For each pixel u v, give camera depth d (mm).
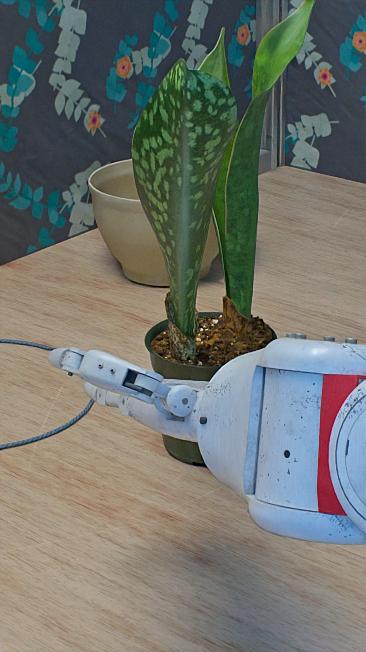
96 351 751
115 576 909
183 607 876
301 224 1558
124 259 1374
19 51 1389
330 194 1658
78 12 1441
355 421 598
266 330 1039
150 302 1349
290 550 935
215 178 894
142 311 1329
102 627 858
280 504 640
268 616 866
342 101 1677
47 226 1490
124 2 1493
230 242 997
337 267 1431
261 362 664
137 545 944
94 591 894
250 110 954
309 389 634
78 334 1279
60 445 1079
